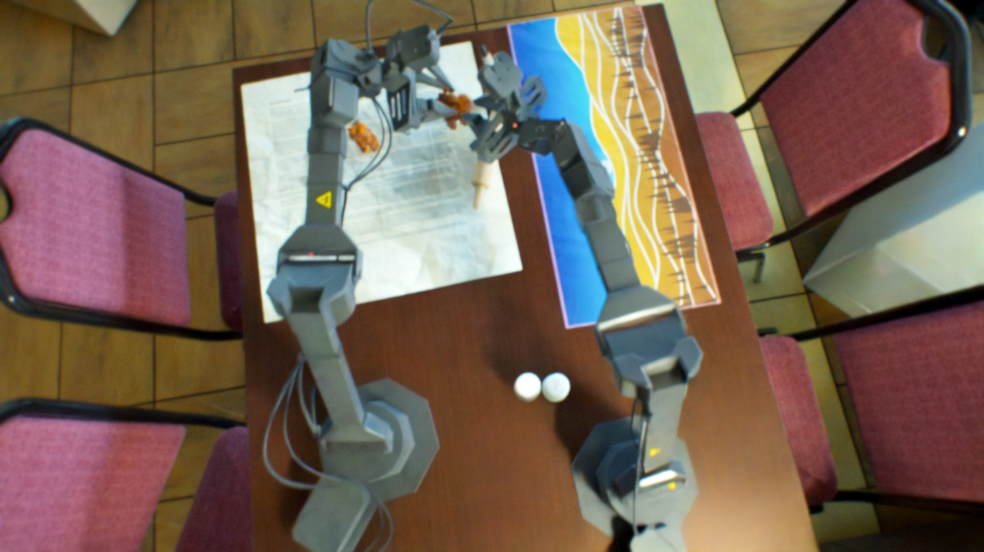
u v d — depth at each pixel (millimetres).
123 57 2073
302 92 1162
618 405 988
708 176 1097
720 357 1006
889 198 1588
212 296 1831
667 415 650
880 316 1134
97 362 1782
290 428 988
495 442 976
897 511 1626
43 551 961
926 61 1004
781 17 2065
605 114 1135
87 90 2039
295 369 693
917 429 1055
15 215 963
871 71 1093
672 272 1047
